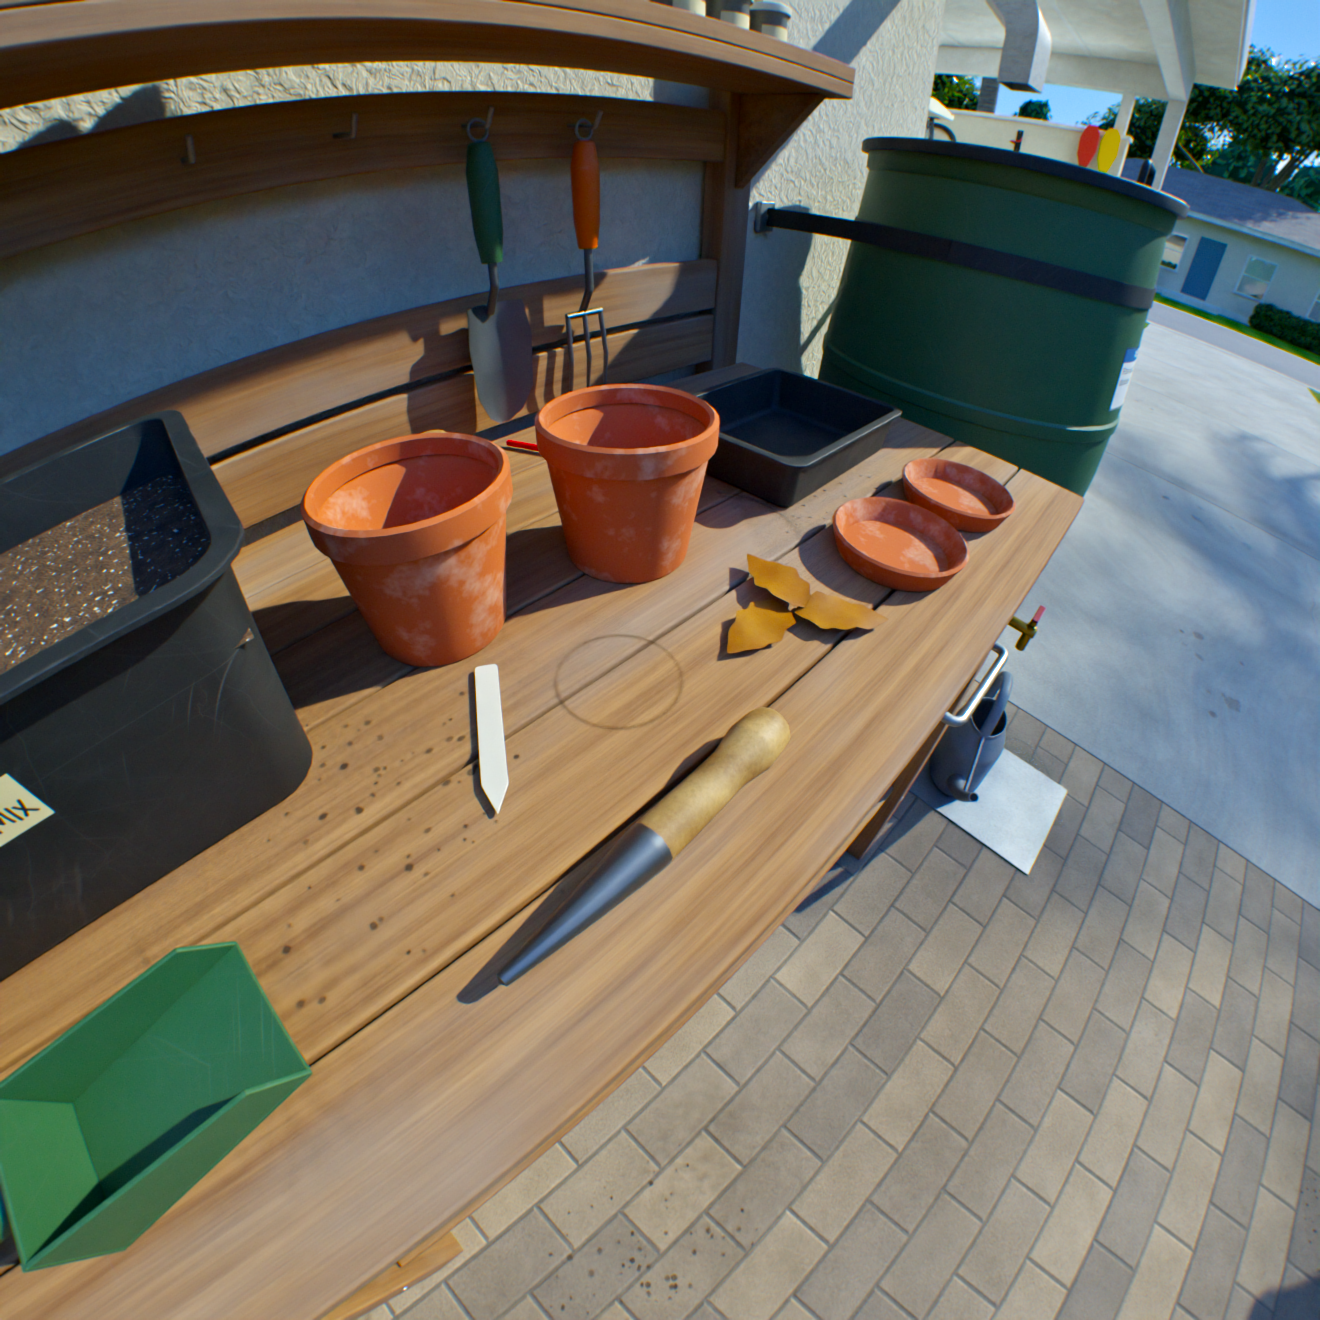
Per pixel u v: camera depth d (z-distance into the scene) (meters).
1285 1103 0.718
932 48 0.838
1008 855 1.208
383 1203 0.182
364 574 0.336
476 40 0.332
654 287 0.719
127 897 0.264
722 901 0.290
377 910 0.280
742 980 1.046
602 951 0.270
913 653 0.423
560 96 0.482
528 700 0.388
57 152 0.253
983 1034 0.933
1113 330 0.635
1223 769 1.344
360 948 0.265
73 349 0.356
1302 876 1.071
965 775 1.267
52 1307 0.125
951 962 1.045
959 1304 0.604
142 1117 0.182
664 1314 0.631
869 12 0.695
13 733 0.179
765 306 0.956
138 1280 0.141
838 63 0.509
